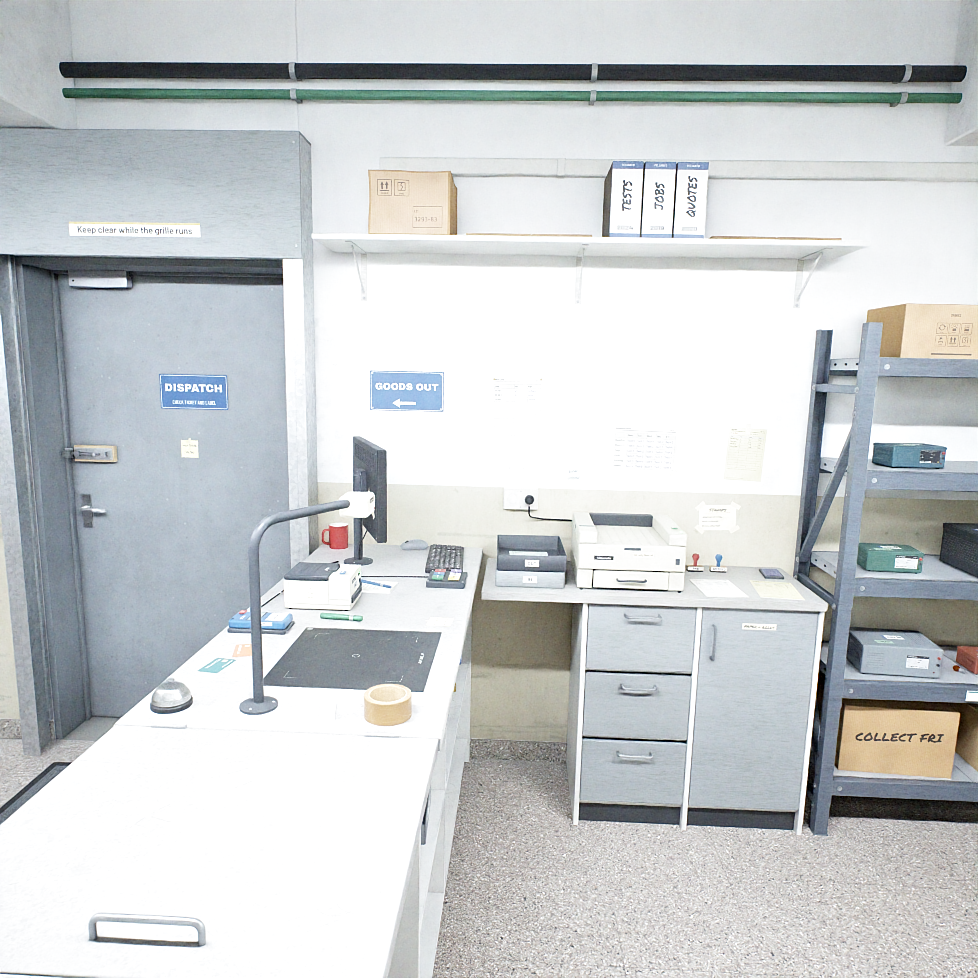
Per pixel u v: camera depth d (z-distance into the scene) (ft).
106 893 3.256
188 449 10.506
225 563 10.793
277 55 8.940
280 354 10.235
